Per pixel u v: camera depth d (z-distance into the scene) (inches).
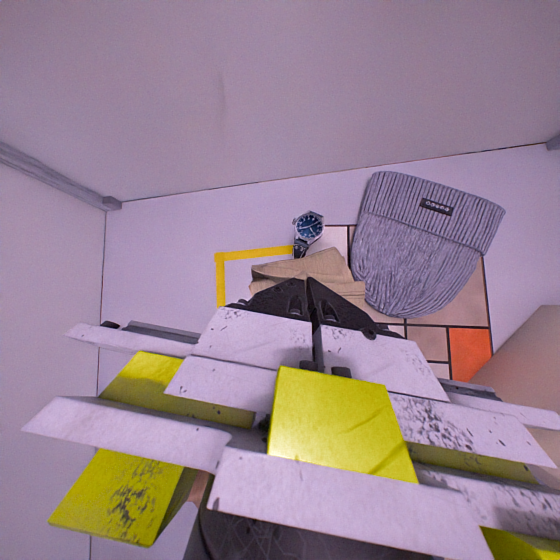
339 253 8.23
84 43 4.28
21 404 6.67
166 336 2.27
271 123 6.65
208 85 5.33
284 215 9.48
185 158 7.88
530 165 8.59
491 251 8.27
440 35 4.66
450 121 7.15
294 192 9.59
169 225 10.07
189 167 8.42
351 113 6.52
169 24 4.11
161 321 9.39
